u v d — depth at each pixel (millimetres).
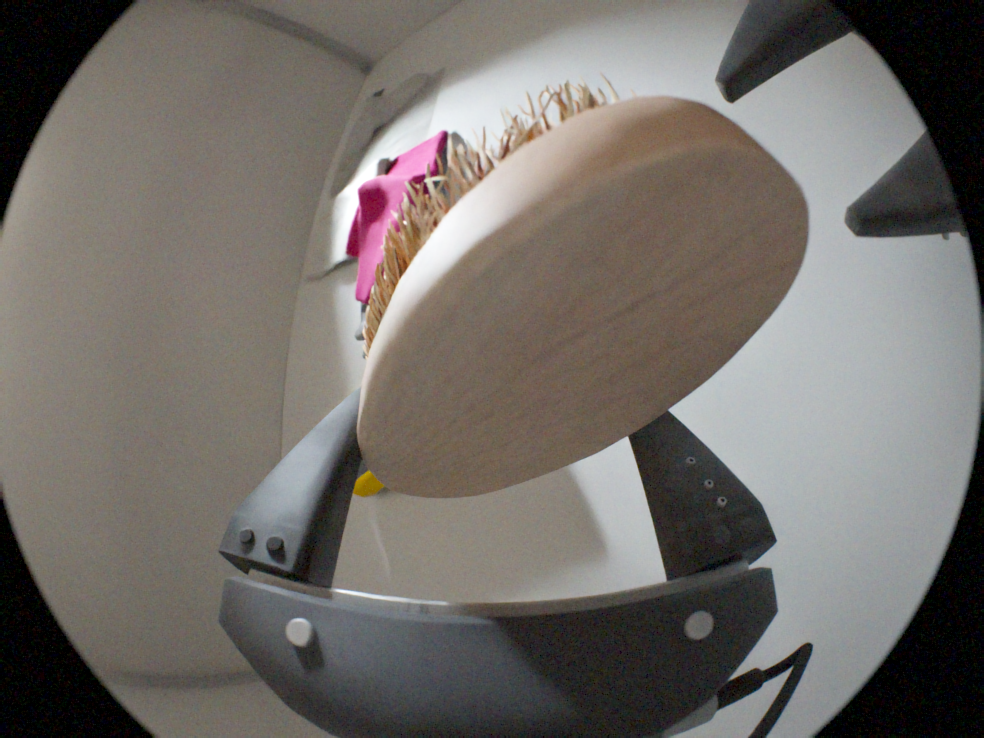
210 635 353
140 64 198
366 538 351
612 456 202
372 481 302
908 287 79
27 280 137
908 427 75
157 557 322
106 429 289
